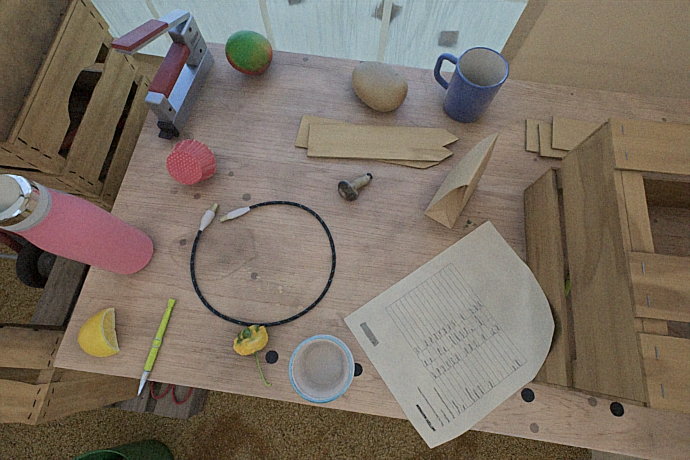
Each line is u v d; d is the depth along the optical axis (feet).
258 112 2.054
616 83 2.594
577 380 1.364
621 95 2.127
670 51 2.299
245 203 1.883
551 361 1.499
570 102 2.107
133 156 1.957
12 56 1.618
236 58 1.913
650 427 1.591
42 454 3.977
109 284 1.744
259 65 1.995
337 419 4.117
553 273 1.554
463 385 1.627
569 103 2.105
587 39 2.283
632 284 1.117
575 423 1.589
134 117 2.454
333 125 2.000
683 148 1.267
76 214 1.291
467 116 1.979
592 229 1.329
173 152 1.709
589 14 2.125
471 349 1.675
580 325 1.340
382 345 1.674
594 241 1.311
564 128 2.001
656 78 2.506
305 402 1.599
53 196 1.219
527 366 1.643
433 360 1.657
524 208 1.890
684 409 1.012
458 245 1.827
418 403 1.601
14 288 4.516
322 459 3.993
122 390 3.408
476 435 4.088
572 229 1.451
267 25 2.506
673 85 2.539
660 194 1.783
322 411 4.140
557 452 4.051
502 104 2.096
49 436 4.029
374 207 1.886
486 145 1.510
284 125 2.030
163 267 1.773
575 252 1.416
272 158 1.965
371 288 1.757
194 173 1.758
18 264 3.969
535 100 2.108
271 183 1.920
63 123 1.892
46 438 4.023
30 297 4.484
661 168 1.242
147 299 1.725
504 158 1.987
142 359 1.642
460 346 1.678
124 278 1.754
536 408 1.605
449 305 1.736
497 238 1.843
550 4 2.089
